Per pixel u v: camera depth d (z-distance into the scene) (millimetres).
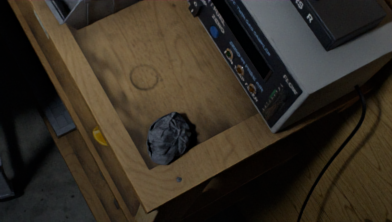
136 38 840
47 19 825
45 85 1475
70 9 834
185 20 867
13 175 1664
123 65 818
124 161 762
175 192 758
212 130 803
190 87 824
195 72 835
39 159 1697
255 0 715
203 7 824
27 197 1647
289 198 1358
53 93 1471
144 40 841
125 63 820
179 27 860
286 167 1298
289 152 1174
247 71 789
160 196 753
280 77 714
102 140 1093
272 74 729
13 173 1667
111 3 817
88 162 1435
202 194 1105
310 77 685
